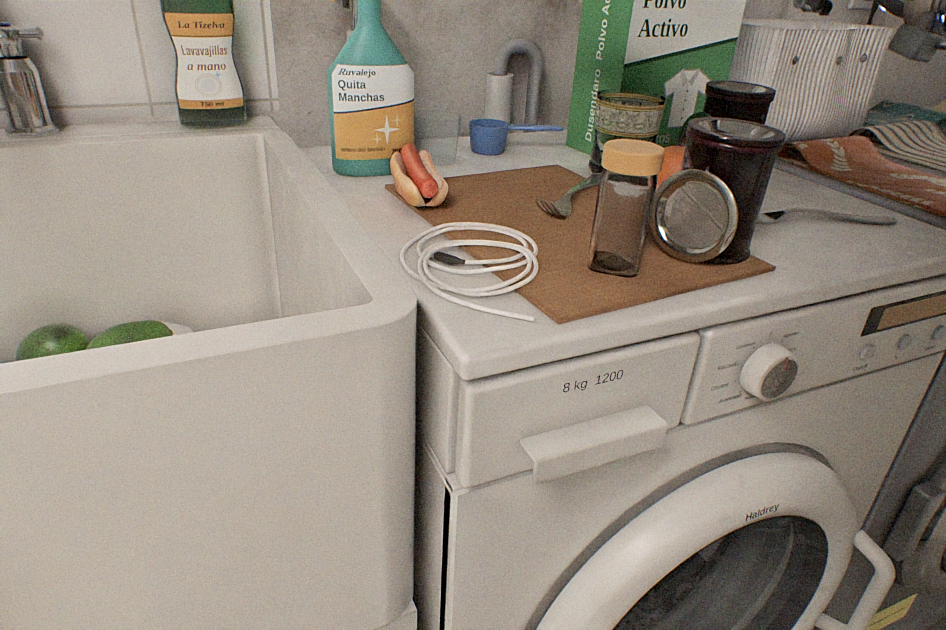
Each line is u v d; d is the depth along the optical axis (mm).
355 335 404
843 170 868
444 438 497
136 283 825
